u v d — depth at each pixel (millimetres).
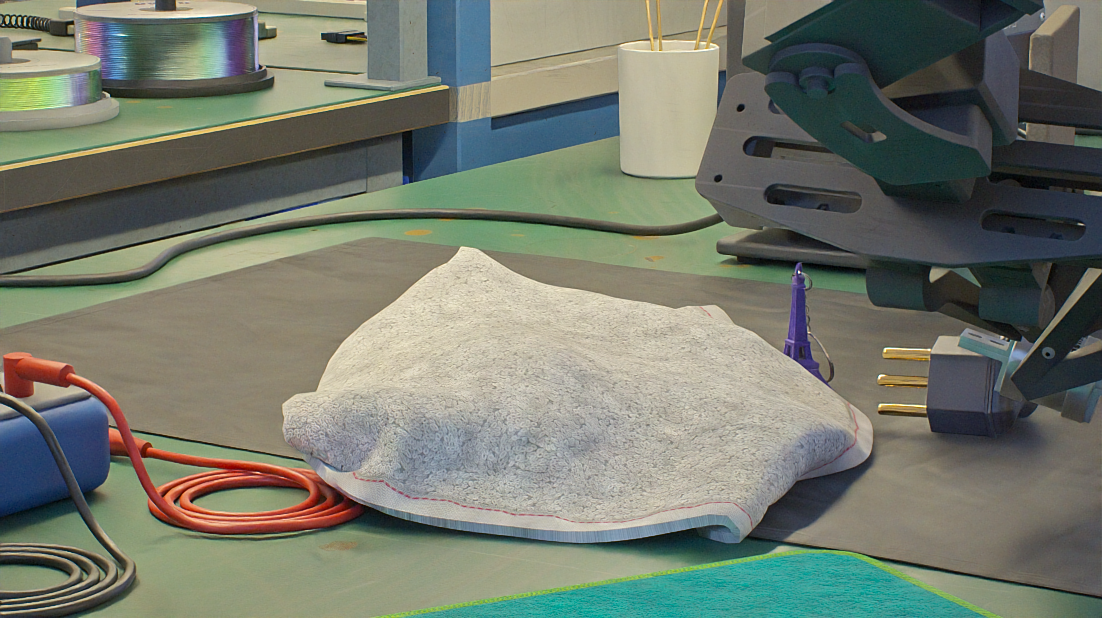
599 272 1337
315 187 1764
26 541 894
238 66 1788
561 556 877
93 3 2012
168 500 929
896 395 1085
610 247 1407
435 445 915
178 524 909
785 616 810
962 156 754
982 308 843
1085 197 796
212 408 1067
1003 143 773
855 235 822
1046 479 964
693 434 938
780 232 1381
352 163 1795
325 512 915
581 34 2026
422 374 964
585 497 910
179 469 982
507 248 1405
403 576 856
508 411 926
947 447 1007
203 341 1186
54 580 853
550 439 922
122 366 1139
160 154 1595
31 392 936
